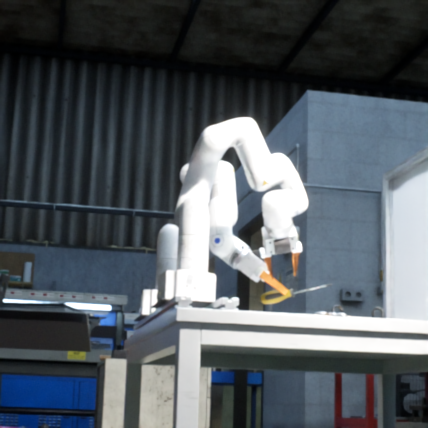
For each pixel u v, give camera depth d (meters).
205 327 1.955
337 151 5.953
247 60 10.267
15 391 7.164
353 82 10.578
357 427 3.804
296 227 5.955
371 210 5.914
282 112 10.444
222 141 2.339
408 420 3.727
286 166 2.362
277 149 6.683
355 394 5.628
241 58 10.240
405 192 3.142
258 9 9.015
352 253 5.823
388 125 6.072
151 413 4.264
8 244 9.422
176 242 2.654
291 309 5.996
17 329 1.149
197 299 2.214
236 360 2.972
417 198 3.038
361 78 10.714
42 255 9.472
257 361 2.987
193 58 10.299
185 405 1.911
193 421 1.907
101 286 9.534
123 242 9.725
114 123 9.986
